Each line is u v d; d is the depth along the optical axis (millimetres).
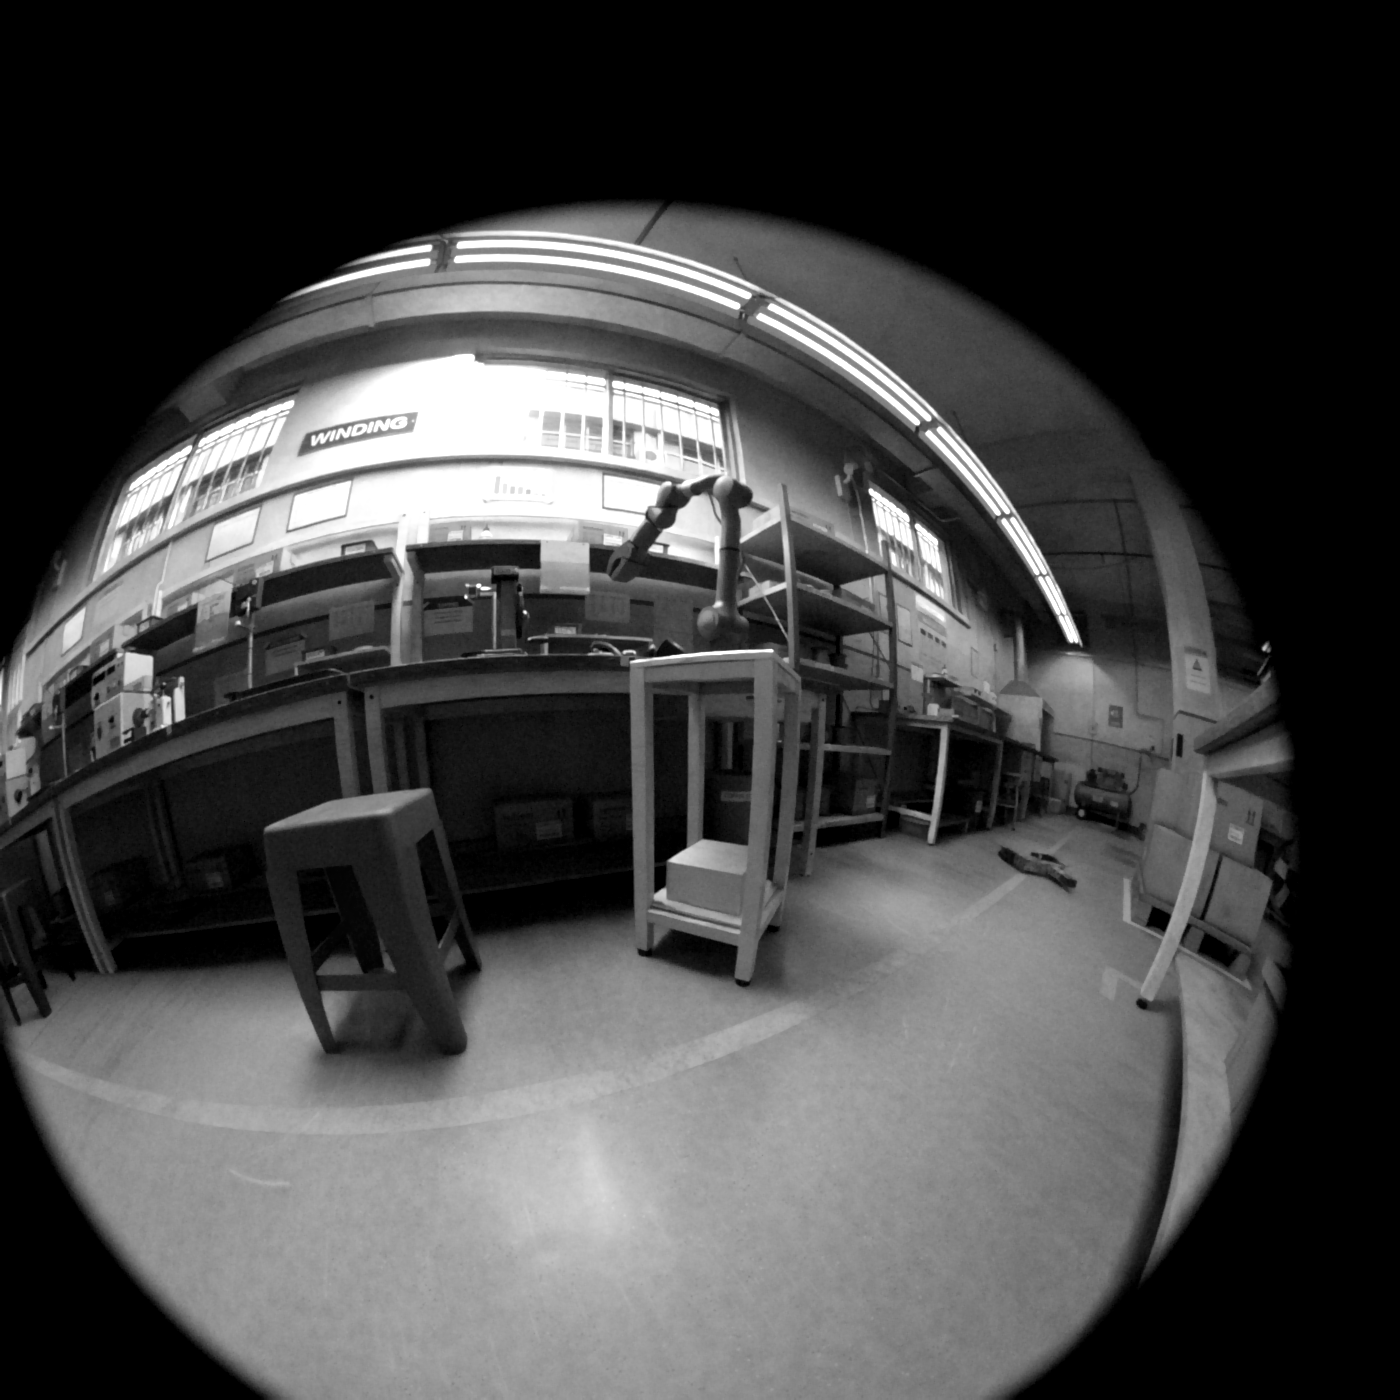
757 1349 152
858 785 1815
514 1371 122
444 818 1511
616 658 876
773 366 812
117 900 632
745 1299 219
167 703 564
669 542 1460
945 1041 553
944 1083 461
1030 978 651
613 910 1192
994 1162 283
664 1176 399
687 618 1622
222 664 867
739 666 618
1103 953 628
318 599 992
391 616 1118
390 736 1320
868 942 941
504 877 1133
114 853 717
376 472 846
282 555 706
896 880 1352
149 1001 445
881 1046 583
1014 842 1874
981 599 2473
